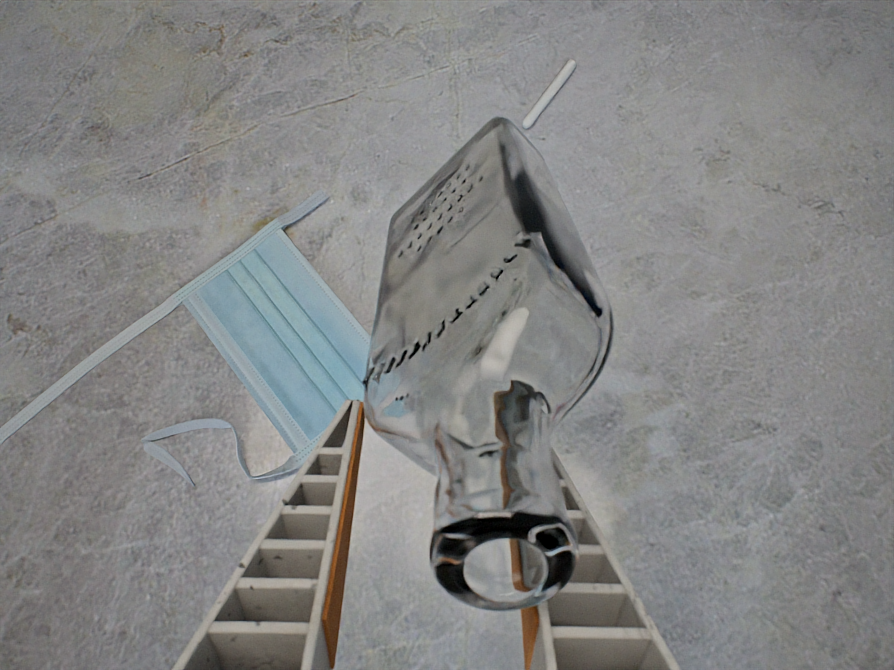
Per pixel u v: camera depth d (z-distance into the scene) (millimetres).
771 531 445
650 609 434
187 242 540
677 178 532
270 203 547
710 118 548
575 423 475
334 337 500
